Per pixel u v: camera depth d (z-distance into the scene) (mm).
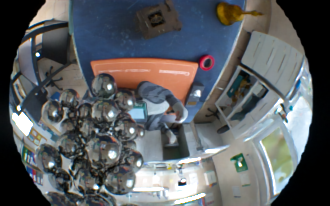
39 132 590
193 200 928
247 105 908
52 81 791
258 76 872
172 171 1511
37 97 427
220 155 1552
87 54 220
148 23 154
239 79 983
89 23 151
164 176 1438
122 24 180
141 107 257
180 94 364
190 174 1488
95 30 173
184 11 164
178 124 2075
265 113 540
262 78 798
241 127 869
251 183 535
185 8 157
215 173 1468
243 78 1007
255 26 512
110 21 166
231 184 926
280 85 337
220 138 1668
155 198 1051
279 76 337
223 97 1333
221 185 1153
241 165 926
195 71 290
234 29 180
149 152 1337
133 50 241
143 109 263
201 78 329
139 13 137
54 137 936
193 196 1060
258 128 661
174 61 263
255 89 731
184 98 382
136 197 1007
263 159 591
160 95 208
